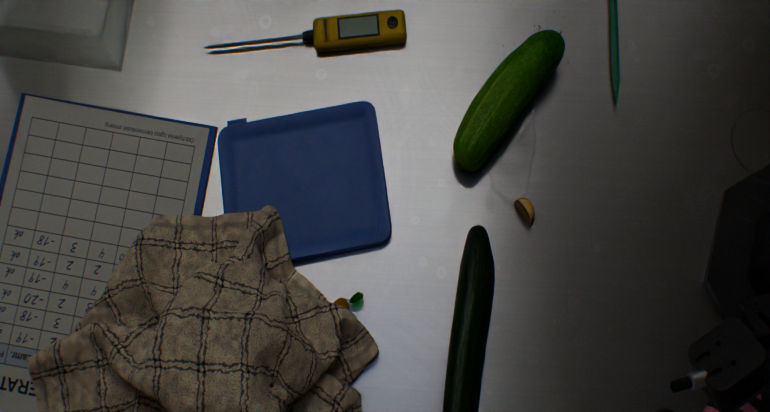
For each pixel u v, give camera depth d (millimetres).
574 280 927
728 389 649
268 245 923
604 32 993
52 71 991
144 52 995
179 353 814
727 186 949
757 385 660
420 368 907
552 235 939
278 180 948
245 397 807
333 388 873
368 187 945
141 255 912
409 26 998
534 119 970
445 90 979
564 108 972
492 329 916
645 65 983
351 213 939
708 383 658
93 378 886
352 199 942
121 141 966
